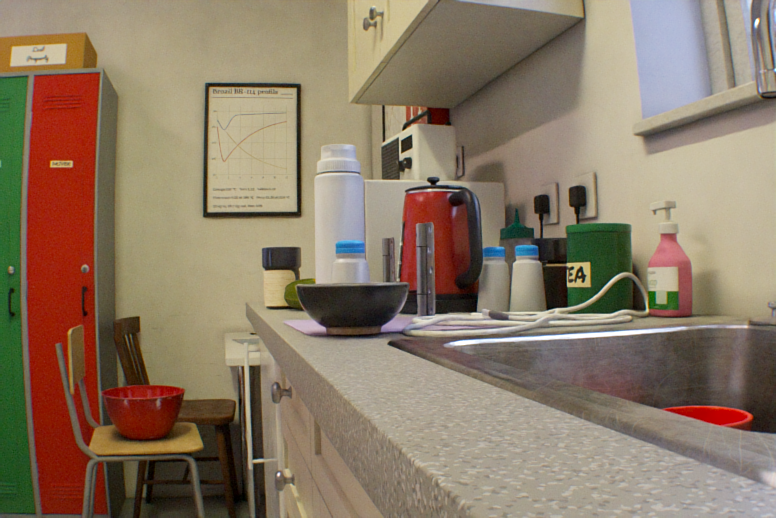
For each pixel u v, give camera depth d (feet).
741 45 3.516
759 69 1.601
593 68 4.130
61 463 8.029
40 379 7.997
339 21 10.442
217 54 10.013
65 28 9.477
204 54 9.969
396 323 3.065
